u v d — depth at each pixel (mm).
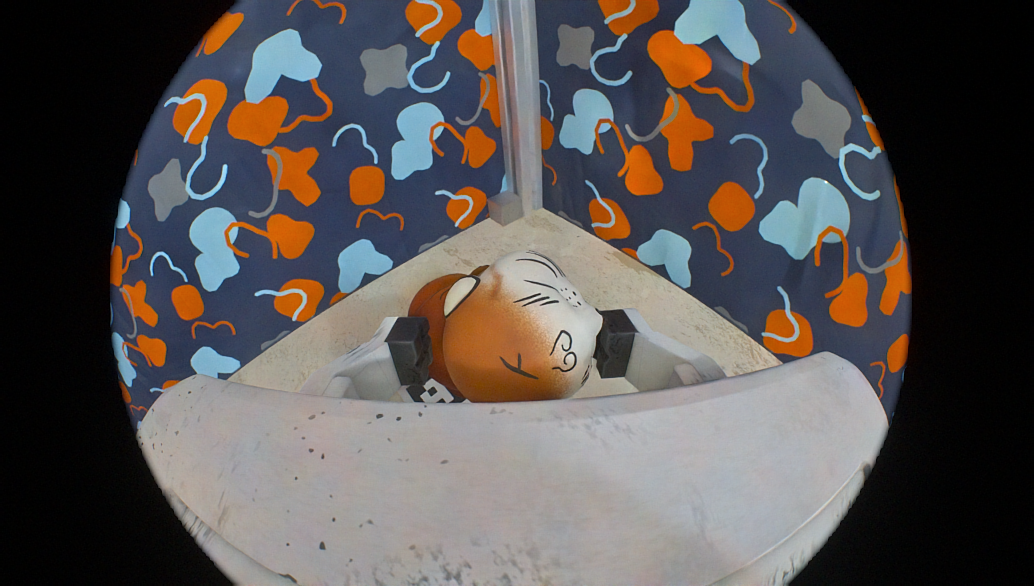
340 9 160
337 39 181
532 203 453
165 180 126
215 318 235
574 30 235
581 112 302
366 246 342
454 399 258
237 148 178
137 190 92
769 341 247
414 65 249
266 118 184
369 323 327
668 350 72
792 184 162
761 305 241
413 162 322
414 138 304
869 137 64
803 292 192
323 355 298
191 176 151
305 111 208
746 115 165
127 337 119
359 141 265
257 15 102
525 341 71
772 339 243
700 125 206
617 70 234
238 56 121
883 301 105
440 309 105
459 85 296
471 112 329
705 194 241
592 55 242
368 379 77
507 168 411
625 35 201
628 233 351
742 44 125
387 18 196
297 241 276
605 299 325
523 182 403
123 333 111
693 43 159
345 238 317
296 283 299
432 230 397
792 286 201
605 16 199
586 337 79
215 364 253
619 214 347
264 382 273
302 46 163
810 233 165
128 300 117
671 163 253
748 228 219
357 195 299
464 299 82
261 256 252
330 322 332
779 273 209
